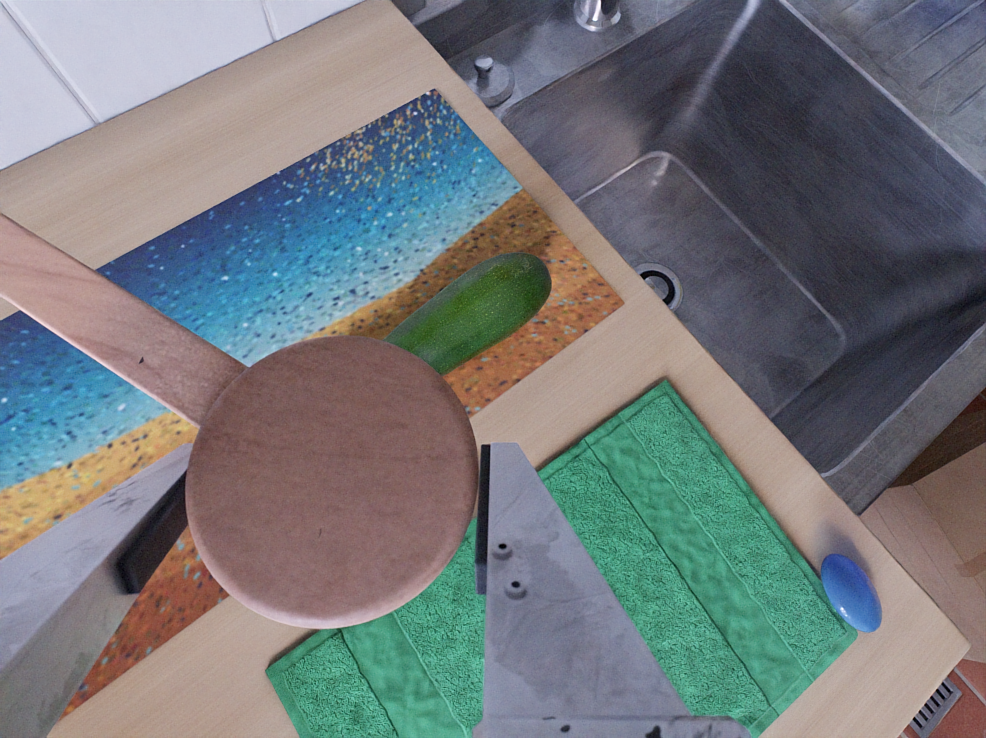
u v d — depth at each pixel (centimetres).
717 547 36.5
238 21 43.7
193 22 41.6
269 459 9.9
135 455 35.4
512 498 9.7
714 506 37.4
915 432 51.1
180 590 33.2
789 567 36.5
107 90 41.5
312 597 9.3
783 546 36.9
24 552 8.6
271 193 42.1
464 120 45.9
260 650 32.7
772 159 80.0
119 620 8.7
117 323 12.4
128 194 41.1
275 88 45.2
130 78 41.9
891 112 64.8
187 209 41.2
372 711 31.9
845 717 34.4
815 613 35.8
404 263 41.2
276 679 32.0
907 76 66.1
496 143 45.4
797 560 36.7
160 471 10.6
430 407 10.3
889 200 70.4
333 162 43.4
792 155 77.3
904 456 50.2
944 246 68.3
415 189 43.3
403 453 10.0
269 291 39.6
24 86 37.8
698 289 86.3
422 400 10.3
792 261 87.0
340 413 10.2
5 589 7.9
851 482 49.2
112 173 41.5
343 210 42.2
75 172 41.3
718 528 36.9
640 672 6.5
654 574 35.6
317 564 9.4
